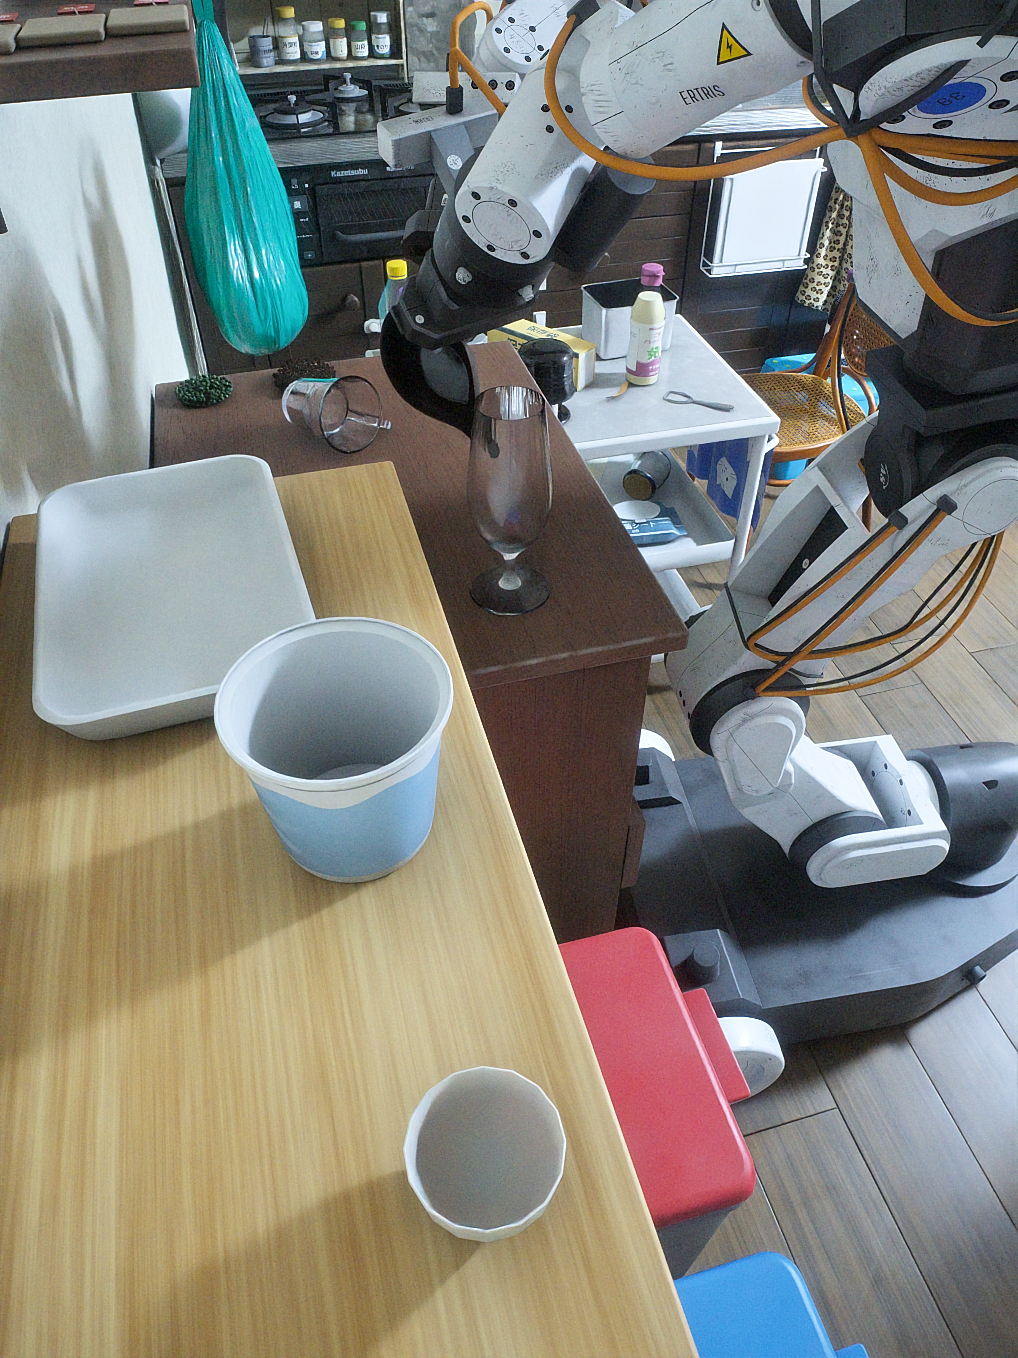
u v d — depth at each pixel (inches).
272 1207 9.86
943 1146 52.05
